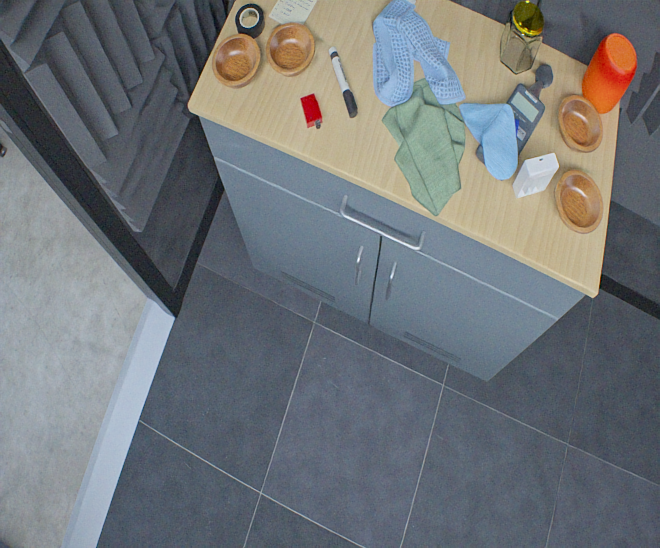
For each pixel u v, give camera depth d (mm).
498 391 1761
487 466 1693
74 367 1810
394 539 1637
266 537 1646
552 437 1711
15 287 1899
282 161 1101
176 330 1840
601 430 1710
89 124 1064
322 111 1032
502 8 1084
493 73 1053
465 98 1036
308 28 1090
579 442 1702
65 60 919
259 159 1140
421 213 986
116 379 1798
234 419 1753
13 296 1889
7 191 2017
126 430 1743
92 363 1814
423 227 1061
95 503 1674
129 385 1786
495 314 1242
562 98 1036
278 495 1683
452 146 982
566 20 1021
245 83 1014
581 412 1731
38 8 816
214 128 1113
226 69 1050
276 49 1054
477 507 1657
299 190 1177
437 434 1727
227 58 1055
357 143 1011
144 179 1335
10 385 1792
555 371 1773
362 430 1736
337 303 1723
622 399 1737
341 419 1748
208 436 1738
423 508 1662
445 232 1037
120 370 1806
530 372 1775
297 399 1769
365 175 992
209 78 1060
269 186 1229
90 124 1076
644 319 1815
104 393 1784
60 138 994
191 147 1622
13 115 844
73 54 917
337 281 1551
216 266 1904
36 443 1734
